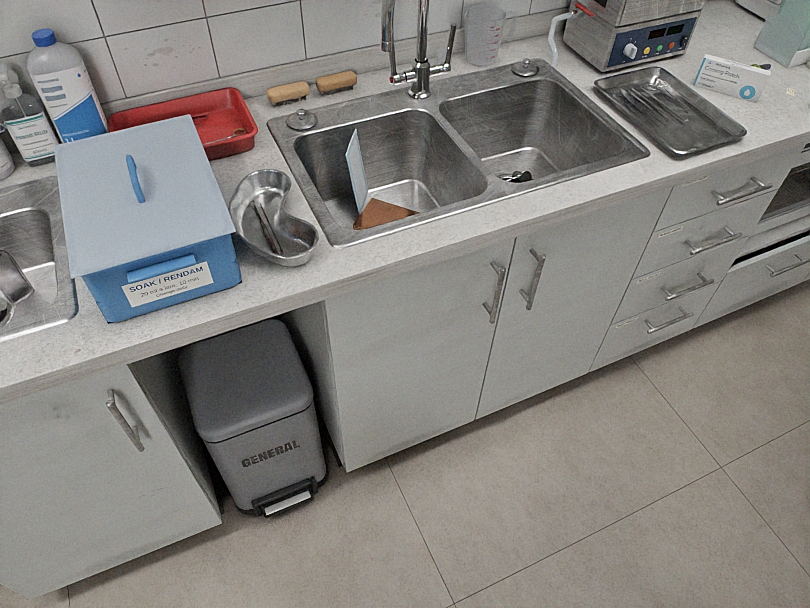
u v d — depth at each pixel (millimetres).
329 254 1062
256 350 1450
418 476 1748
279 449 1470
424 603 1528
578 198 1170
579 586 1560
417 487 1726
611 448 1814
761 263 1830
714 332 2103
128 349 932
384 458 1782
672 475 1760
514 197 1168
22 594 1381
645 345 1903
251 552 1601
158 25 1186
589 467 1773
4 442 991
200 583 1548
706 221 1479
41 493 1134
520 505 1697
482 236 1107
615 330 1718
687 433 1849
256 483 1547
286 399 1365
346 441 1508
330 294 1043
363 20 1363
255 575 1564
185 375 1402
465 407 1661
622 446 1818
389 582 1560
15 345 925
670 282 1645
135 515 1337
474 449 1805
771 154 1339
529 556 1607
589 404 1910
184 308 978
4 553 1227
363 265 1046
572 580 1569
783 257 1873
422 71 1329
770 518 1680
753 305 2186
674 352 2045
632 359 2025
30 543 1241
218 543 1614
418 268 1095
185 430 1435
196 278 957
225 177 1193
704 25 1658
